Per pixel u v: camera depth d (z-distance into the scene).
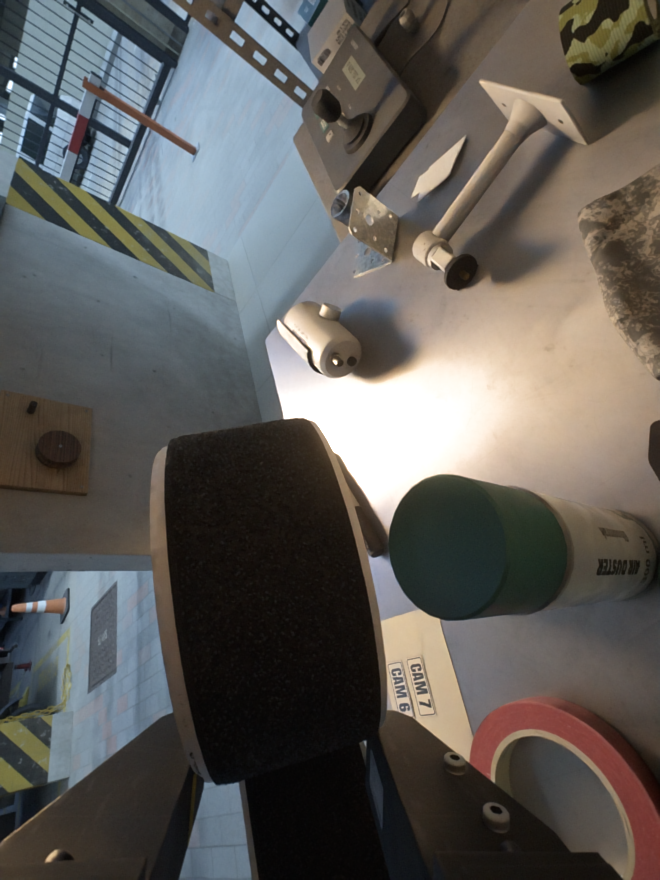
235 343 2.488
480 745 0.306
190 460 0.137
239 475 0.132
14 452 1.370
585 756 0.259
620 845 0.255
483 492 0.162
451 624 0.360
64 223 2.175
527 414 0.346
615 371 0.304
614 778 0.247
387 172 0.666
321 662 0.116
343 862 0.168
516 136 0.367
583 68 0.334
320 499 0.127
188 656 0.110
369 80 0.670
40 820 0.100
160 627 0.112
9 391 1.474
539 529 0.169
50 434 1.434
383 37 0.744
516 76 0.417
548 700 0.287
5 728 3.351
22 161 2.251
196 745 0.116
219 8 0.786
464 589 0.160
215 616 0.112
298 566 0.118
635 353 0.284
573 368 0.326
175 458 0.139
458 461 0.385
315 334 0.489
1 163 2.143
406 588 0.179
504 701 0.318
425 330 0.442
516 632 0.321
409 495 0.187
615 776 0.247
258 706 0.114
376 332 0.497
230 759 0.119
